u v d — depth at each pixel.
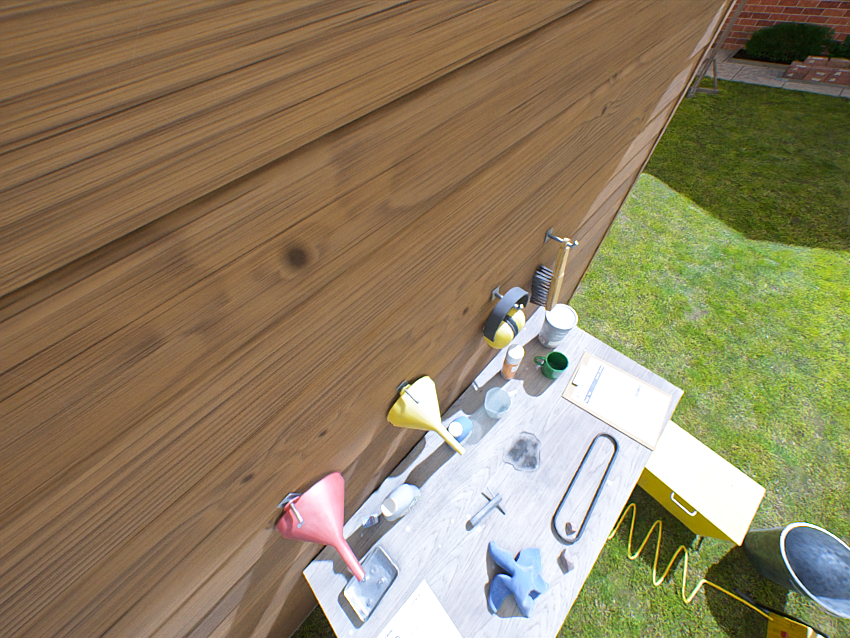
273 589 0.741
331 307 0.315
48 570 0.240
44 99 0.119
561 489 0.893
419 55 0.226
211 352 0.237
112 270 0.167
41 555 0.229
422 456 0.982
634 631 1.260
